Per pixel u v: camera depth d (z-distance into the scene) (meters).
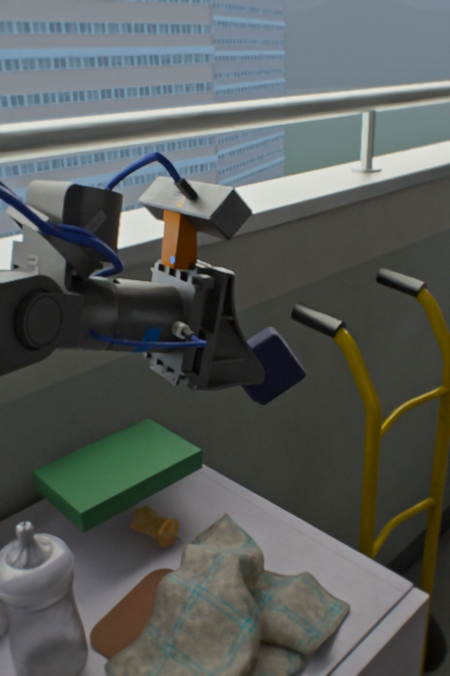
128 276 0.868
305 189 1.156
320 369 1.264
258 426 1.169
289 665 0.593
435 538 1.324
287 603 0.638
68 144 0.816
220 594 0.600
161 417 0.985
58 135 0.802
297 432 1.265
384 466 1.582
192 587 0.616
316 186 1.179
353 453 1.452
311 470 1.342
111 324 0.478
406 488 1.712
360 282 1.282
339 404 1.351
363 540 1.108
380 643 0.627
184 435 1.033
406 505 1.743
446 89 1.425
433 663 1.489
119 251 0.835
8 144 0.760
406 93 1.320
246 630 0.582
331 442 1.369
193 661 0.583
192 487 0.864
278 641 0.611
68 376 0.842
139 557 0.745
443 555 1.921
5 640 0.644
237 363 0.562
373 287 1.322
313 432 1.307
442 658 1.475
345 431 1.399
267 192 1.142
